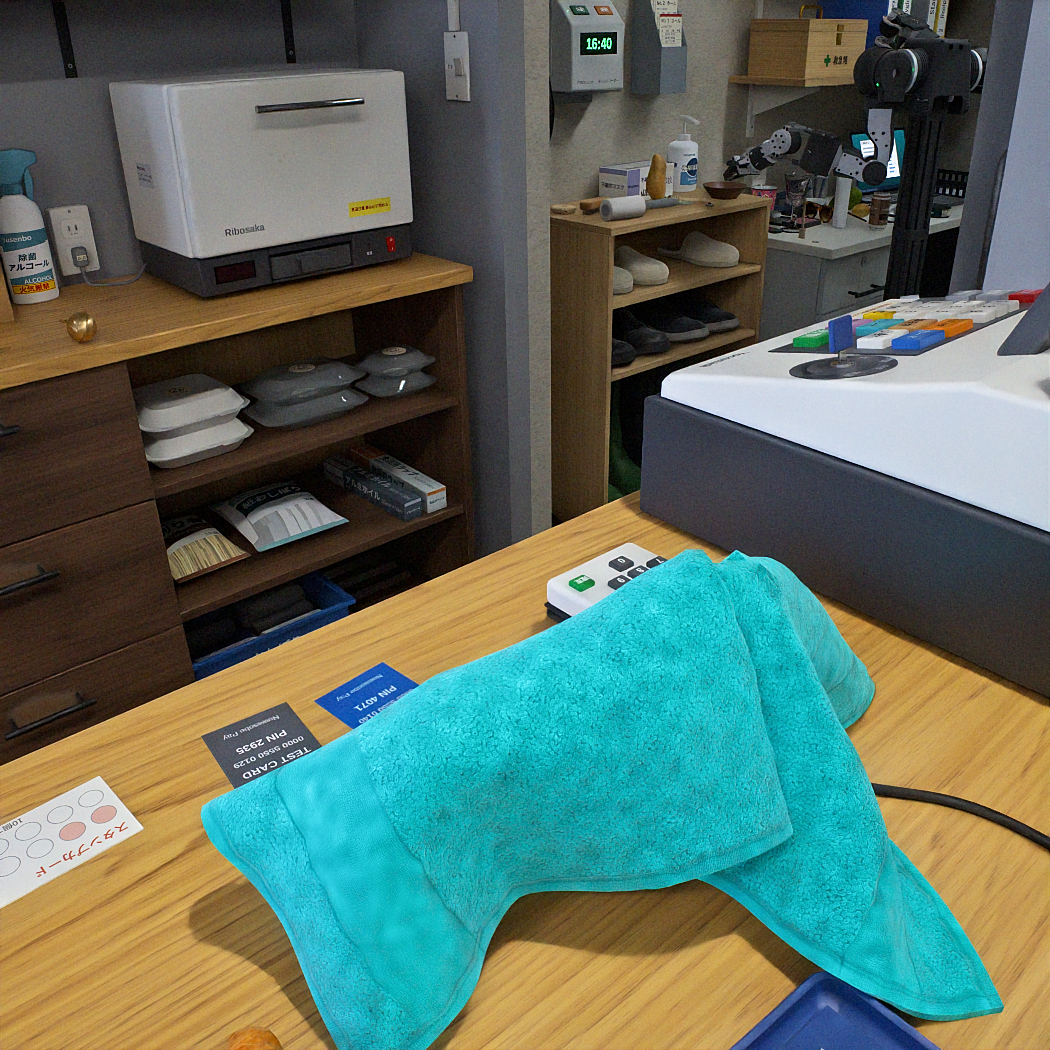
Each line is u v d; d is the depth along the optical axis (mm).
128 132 1618
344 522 1957
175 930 430
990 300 792
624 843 381
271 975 409
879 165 2182
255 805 378
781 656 403
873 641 624
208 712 570
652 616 379
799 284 2639
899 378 589
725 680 383
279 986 404
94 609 1562
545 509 2163
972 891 442
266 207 1603
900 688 580
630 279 2334
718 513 715
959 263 1297
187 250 1578
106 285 1742
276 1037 368
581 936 426
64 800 503
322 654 622
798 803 404
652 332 2493
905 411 576
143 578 1602
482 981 406
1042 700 566
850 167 2202
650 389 2769
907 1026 365
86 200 1730
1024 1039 373
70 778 520
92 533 1515
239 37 1807
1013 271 1120
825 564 653
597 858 386
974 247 1274
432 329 1953
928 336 663
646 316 2651
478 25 1678
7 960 414
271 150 1573
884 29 2530
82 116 1674
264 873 380
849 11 2794
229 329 1535
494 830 376
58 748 542
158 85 1468
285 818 372
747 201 2489
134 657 1642
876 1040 372
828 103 3100
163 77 1742
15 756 1555
